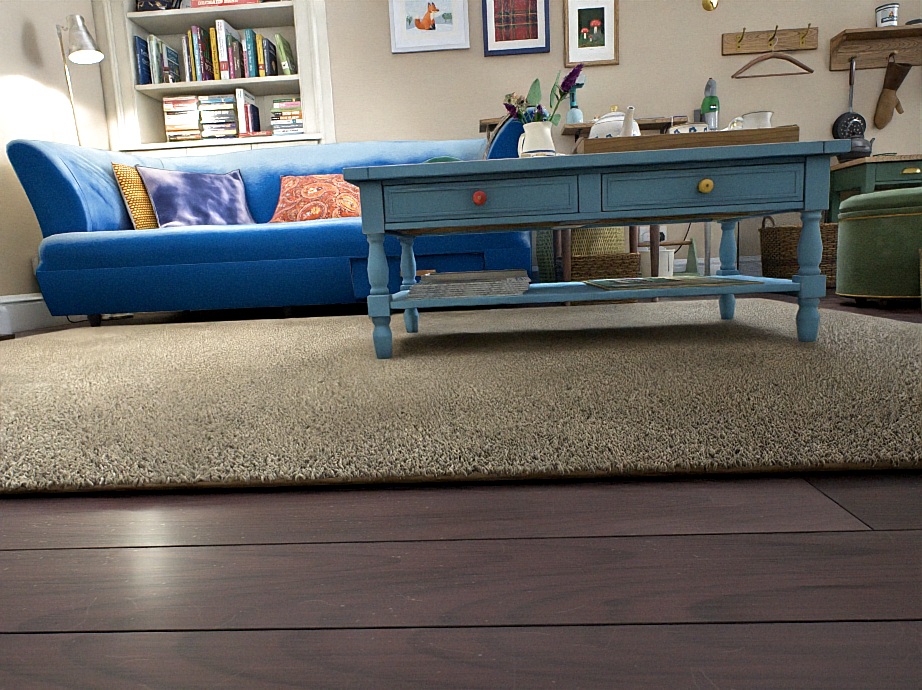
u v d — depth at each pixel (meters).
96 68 3.580
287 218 3.097
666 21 3.428
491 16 3.452
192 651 0.401
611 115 1.533
